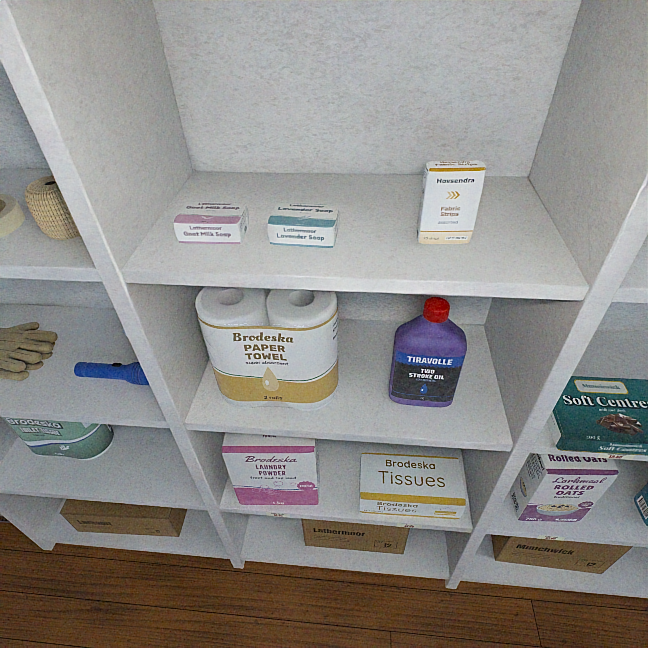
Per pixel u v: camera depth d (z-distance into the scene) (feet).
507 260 1.850
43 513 4.273
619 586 3.826
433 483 3.241
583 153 1.815
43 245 2.031
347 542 3.989
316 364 2.388
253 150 2.481
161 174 2.209
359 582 4.138
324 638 3.824
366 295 3.111
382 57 2.114
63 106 1.487
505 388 2.654
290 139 2.420
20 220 2.173
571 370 2.005
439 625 3.872
